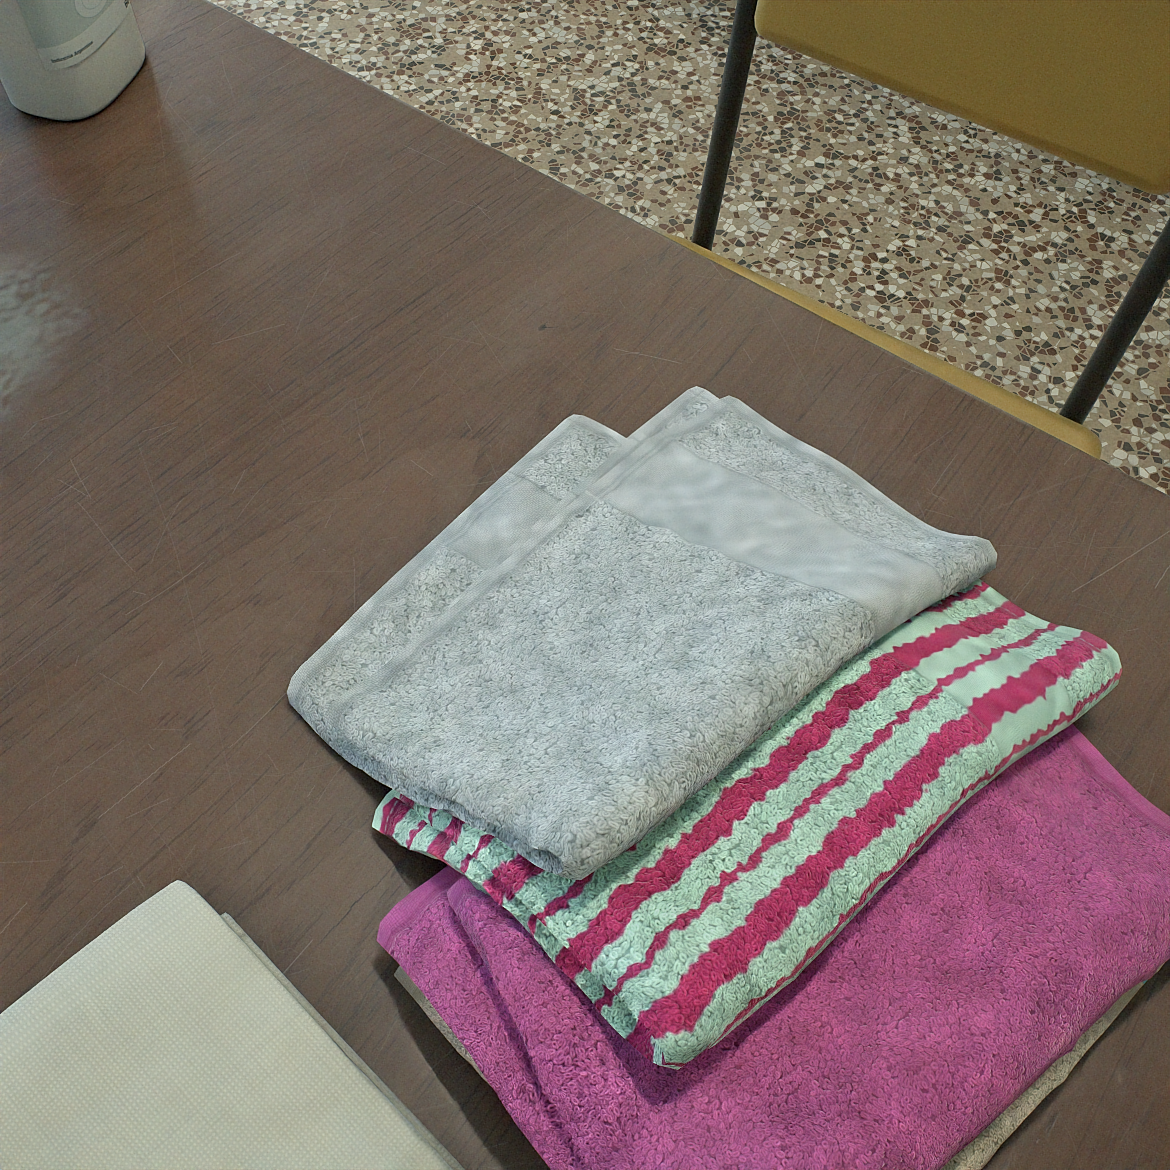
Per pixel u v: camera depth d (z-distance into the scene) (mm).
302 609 412
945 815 328
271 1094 311
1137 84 676
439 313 493
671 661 349
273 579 419
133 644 403
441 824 341
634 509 418
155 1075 314
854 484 432
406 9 1912
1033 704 350
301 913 354
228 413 460
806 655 337
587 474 439
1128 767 388
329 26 1881
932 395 476
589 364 480
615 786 306
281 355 478
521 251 516
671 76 1832
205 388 467
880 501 428
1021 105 721
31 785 374
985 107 734
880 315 1556
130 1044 318
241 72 581
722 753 318
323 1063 316
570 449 447
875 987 315
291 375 472
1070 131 714
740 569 381
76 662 398
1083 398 848
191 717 388
